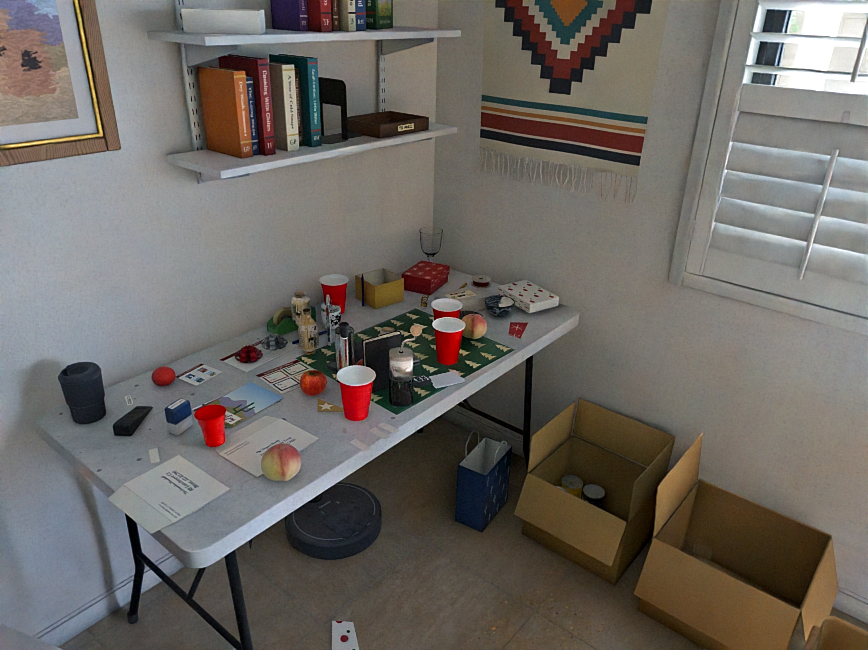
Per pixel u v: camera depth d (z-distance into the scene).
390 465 2.710
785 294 1.890
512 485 2.620
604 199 2.186
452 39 2.355
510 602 2.112
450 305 2.091
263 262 2.093
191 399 1.746
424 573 2.208
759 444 2.120
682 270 2.052
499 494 2.440
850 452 1.952
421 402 1.765
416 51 2.334
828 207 1.752
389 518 2.435
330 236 2.280
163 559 2.131
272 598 2.100
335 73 2.090
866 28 1.544
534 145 2.262
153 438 1.591
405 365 1.686
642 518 2.199
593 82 2.066
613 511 2.466
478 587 2.162
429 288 2.384
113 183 1.661
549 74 2.152
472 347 2.050
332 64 2.071
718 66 1.808
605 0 1.960
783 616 1.762
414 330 1.614
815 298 1.844
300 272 2.224
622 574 2.218
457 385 1.847
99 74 1.533
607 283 2.278
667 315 2.177
